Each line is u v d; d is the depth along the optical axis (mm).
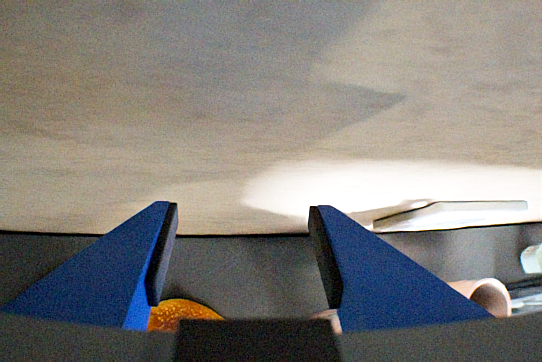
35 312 54
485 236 458
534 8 55
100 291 62
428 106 96
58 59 62
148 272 73
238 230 339
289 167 146
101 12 52
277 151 126
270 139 115
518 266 469
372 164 149
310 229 101
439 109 98
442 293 69
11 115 81
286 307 364
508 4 54
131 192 172
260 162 138
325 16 59
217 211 235
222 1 53
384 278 73
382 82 82
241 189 179
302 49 68
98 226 282
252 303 355
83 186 156
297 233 392
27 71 64
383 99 91
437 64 75
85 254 72
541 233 496
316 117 100
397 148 130
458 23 61
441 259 430
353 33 64
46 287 60
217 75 75
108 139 104
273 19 59
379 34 64
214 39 63
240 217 264
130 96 80
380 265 78
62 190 161
